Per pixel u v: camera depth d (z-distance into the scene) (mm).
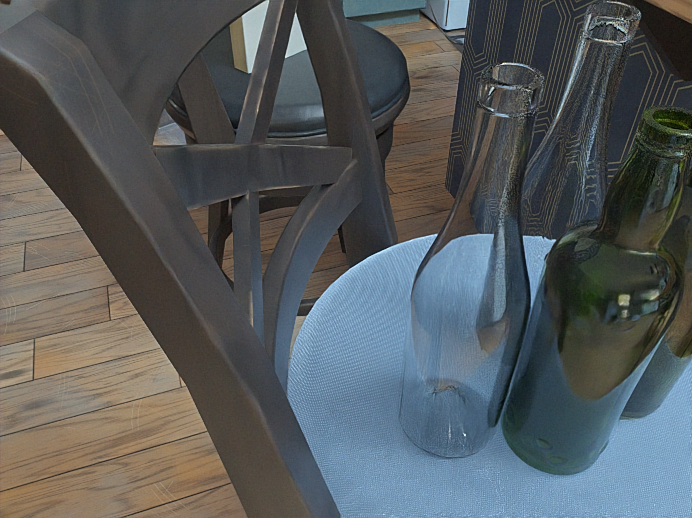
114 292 1540
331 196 587
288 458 369
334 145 615
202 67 823
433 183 1903
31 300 1518
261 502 402
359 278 630
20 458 1197
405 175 1935
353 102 580
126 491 1148
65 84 225
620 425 496
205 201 356
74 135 229
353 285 622
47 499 1136
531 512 444
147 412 1277
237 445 359
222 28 434
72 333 1438
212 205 1353
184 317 289
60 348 1404
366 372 538
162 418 1266
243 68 975
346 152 603
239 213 429
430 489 458
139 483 1160
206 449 1214
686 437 491
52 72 220
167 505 1128
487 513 444
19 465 1186
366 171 628
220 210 1354
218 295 303
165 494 1144
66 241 1687
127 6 327
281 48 493
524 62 1355
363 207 660
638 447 483
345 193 615
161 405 1290
